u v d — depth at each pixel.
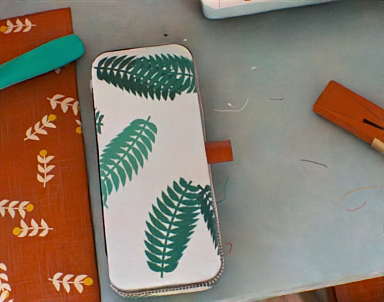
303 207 0.678
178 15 0.760
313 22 0.753
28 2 0.772
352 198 0.680
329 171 0.690
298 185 0.686
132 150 0.665
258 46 0.744
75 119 0.716
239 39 0.747
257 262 0.659
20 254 0.665
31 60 0.714
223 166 0.695
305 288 0.659
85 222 0.676
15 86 0.731
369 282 0.845
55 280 0.655
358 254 0.659
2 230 0.674
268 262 0.659
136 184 0.652
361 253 0.659
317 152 0.698
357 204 0.677
